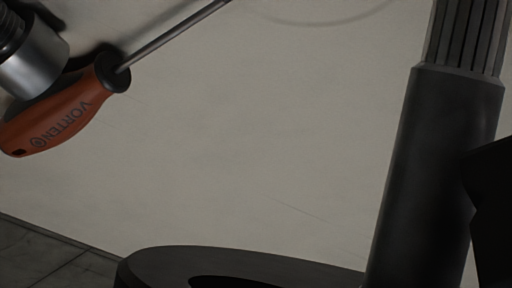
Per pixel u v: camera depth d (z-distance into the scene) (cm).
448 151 9.2
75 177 47.9
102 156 46.2
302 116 43.0
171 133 44.4
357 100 41.8
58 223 52.0
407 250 9.3
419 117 9.3
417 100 9.3
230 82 41.0
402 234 9.3
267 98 41.9
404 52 39.0
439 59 9.3
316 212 50.1
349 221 50.9
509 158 7.9
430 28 9.5
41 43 36.1
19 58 35.6
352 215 50.3
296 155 45.6
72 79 38.9
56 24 38.1
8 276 234.9
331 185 47.8
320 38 38.4
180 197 49.2
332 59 39.5
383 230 9.5
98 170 47.3
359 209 49.8
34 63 36.0
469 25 9.2
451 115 9.1
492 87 9.2
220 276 9.4
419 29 37.8
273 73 40.4
